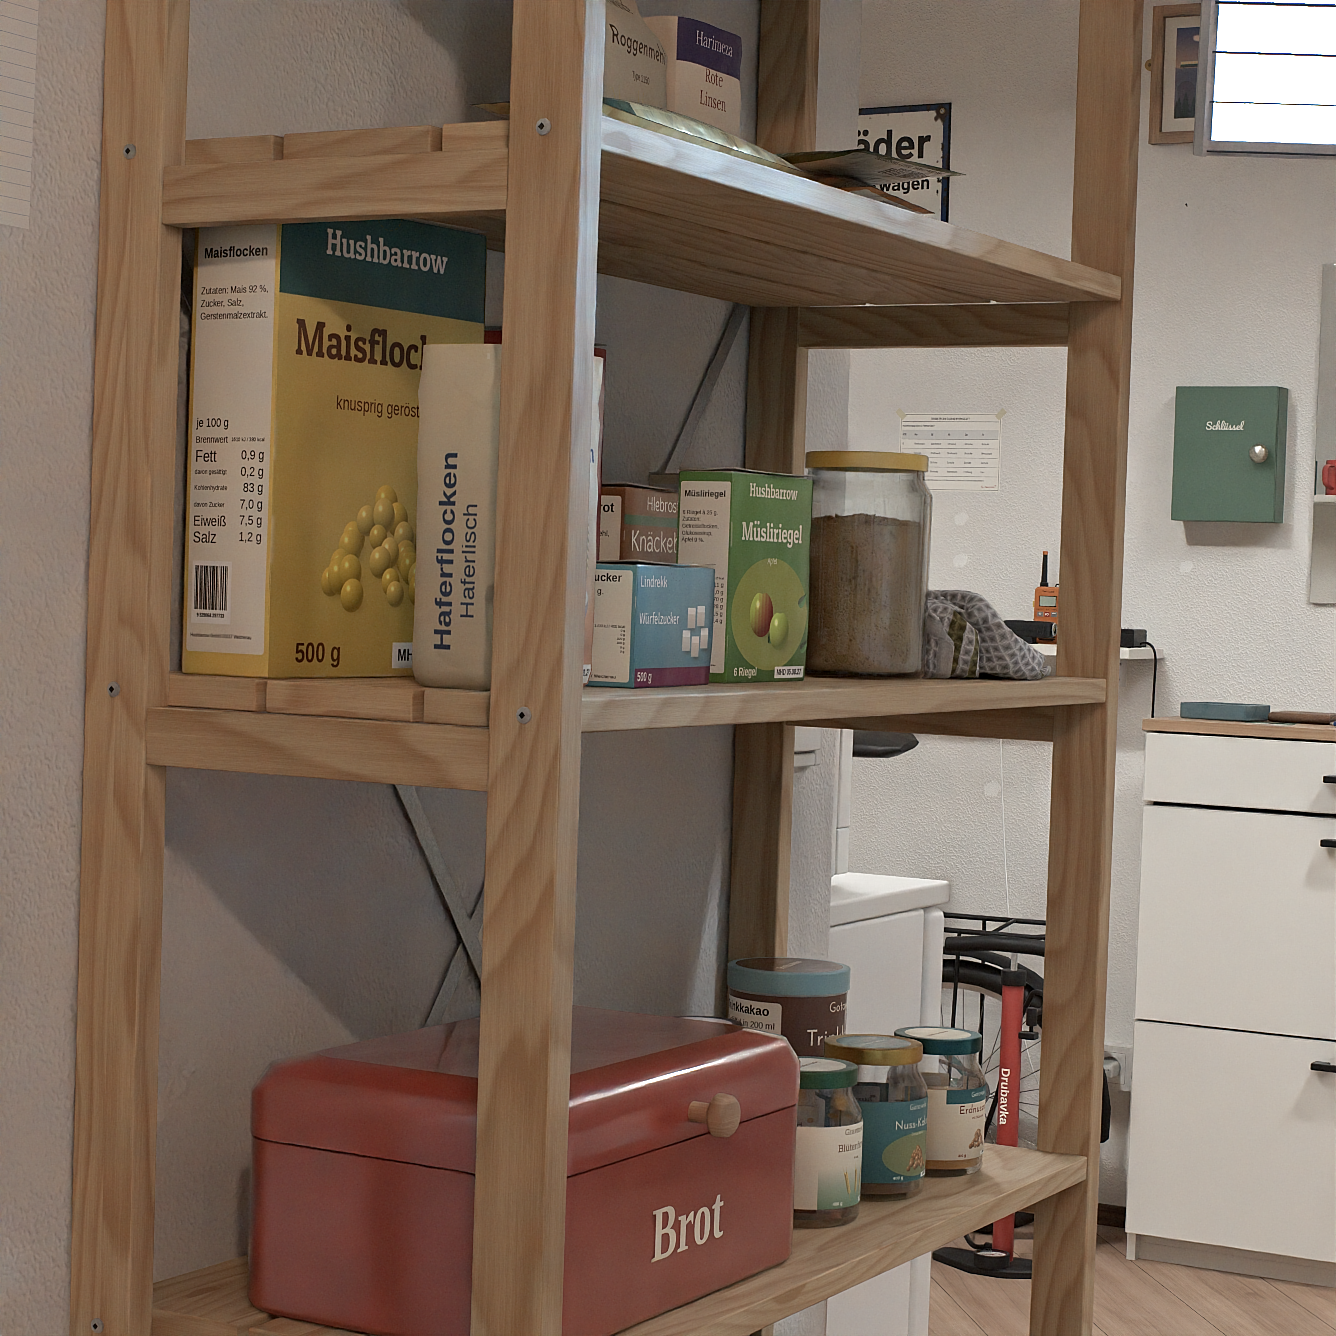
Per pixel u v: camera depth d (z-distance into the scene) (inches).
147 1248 62.79
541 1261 57.01
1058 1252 84.27
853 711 68.53
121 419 62.15
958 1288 185.18
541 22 56.74
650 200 64.62
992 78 208.98
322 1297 61.88
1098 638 83.50
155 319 61.69
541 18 56.74
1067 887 84.04
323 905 71.09
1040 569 207.49
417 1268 60.64
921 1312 119.15
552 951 56.83
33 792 61.64
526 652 57.04
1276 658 198.83
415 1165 60.65
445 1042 65.66
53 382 61.61
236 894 68.01
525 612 57.04
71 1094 63.13
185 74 62.15
